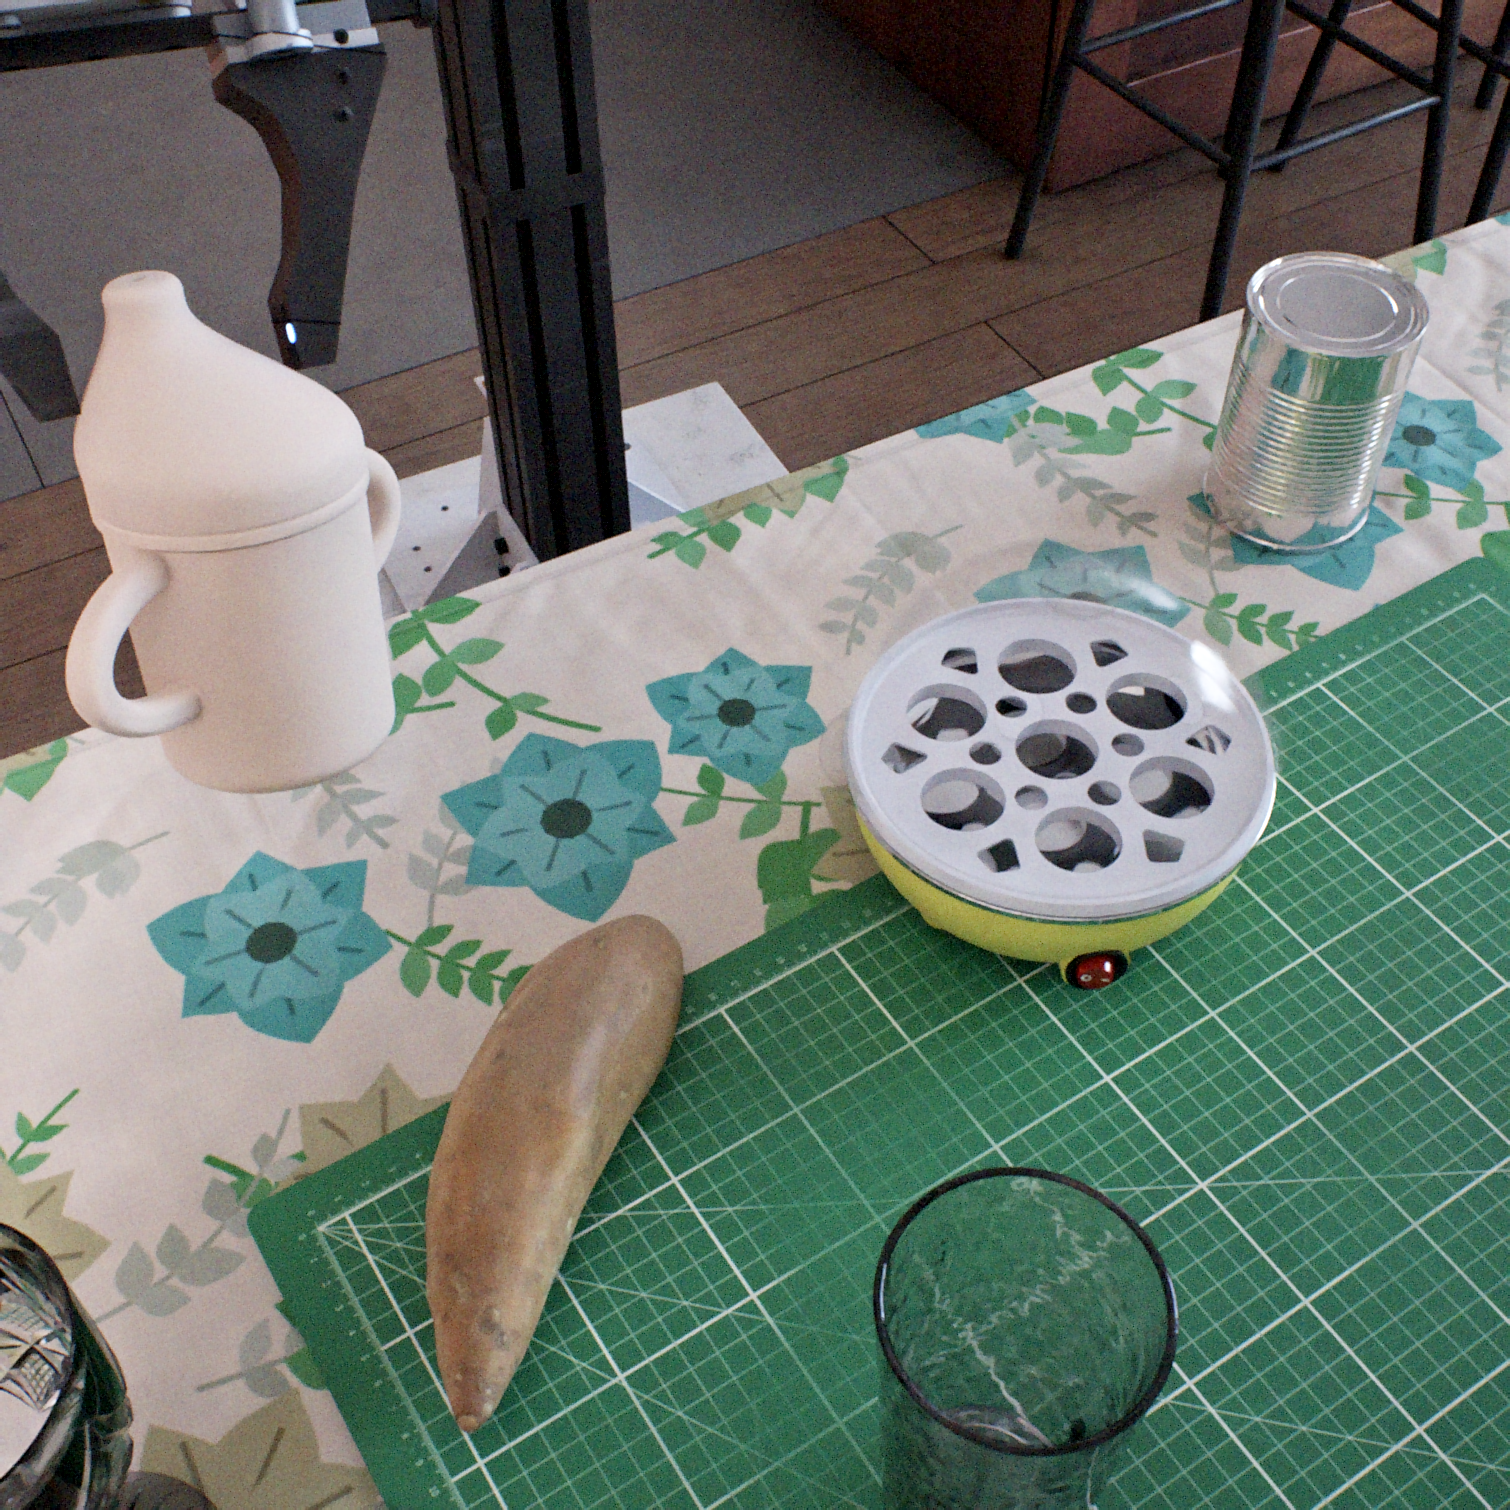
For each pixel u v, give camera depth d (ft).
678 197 7.670
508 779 2.457
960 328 7.053
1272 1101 2.115
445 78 2.949
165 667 1.576
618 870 2.354
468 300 7.197
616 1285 1.972
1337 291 2.571
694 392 4.308
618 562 2.737
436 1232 1.885
